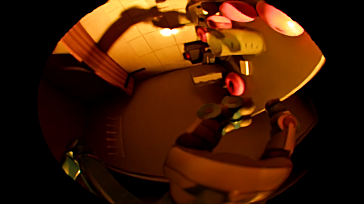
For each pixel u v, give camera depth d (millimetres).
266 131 315
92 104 764
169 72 651
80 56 146
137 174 319
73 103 526
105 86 612
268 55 100
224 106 76
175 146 57
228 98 83
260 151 273
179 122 443
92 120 622
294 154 312
